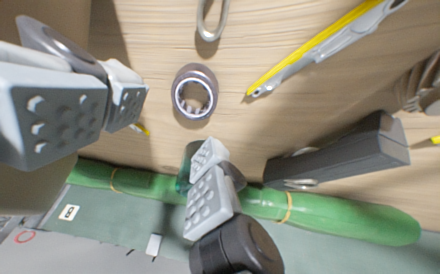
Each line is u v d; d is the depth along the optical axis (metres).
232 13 0.133
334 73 0.158
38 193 0.068
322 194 0.395
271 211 0.377
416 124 0.197
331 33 0.129
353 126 0.208
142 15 0.148
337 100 0.181
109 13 0.153
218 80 0.182
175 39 0.156
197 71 0.163
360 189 0.351
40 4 0.068
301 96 0.182
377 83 0.163
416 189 0.316
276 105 0.197
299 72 0.161
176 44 0.160
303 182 0.241
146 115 0.266
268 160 0.305
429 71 0.141
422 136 0.211
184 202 0.452
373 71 0.155
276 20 0.133
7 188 0.053
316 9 0.126
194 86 0.195
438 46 0.140
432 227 0.467
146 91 0.054
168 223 0.553
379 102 0.178
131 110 0.052
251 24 0.136
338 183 0.344
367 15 0.124
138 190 0.478
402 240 0.339
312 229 0.379
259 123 0.228
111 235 0.554
